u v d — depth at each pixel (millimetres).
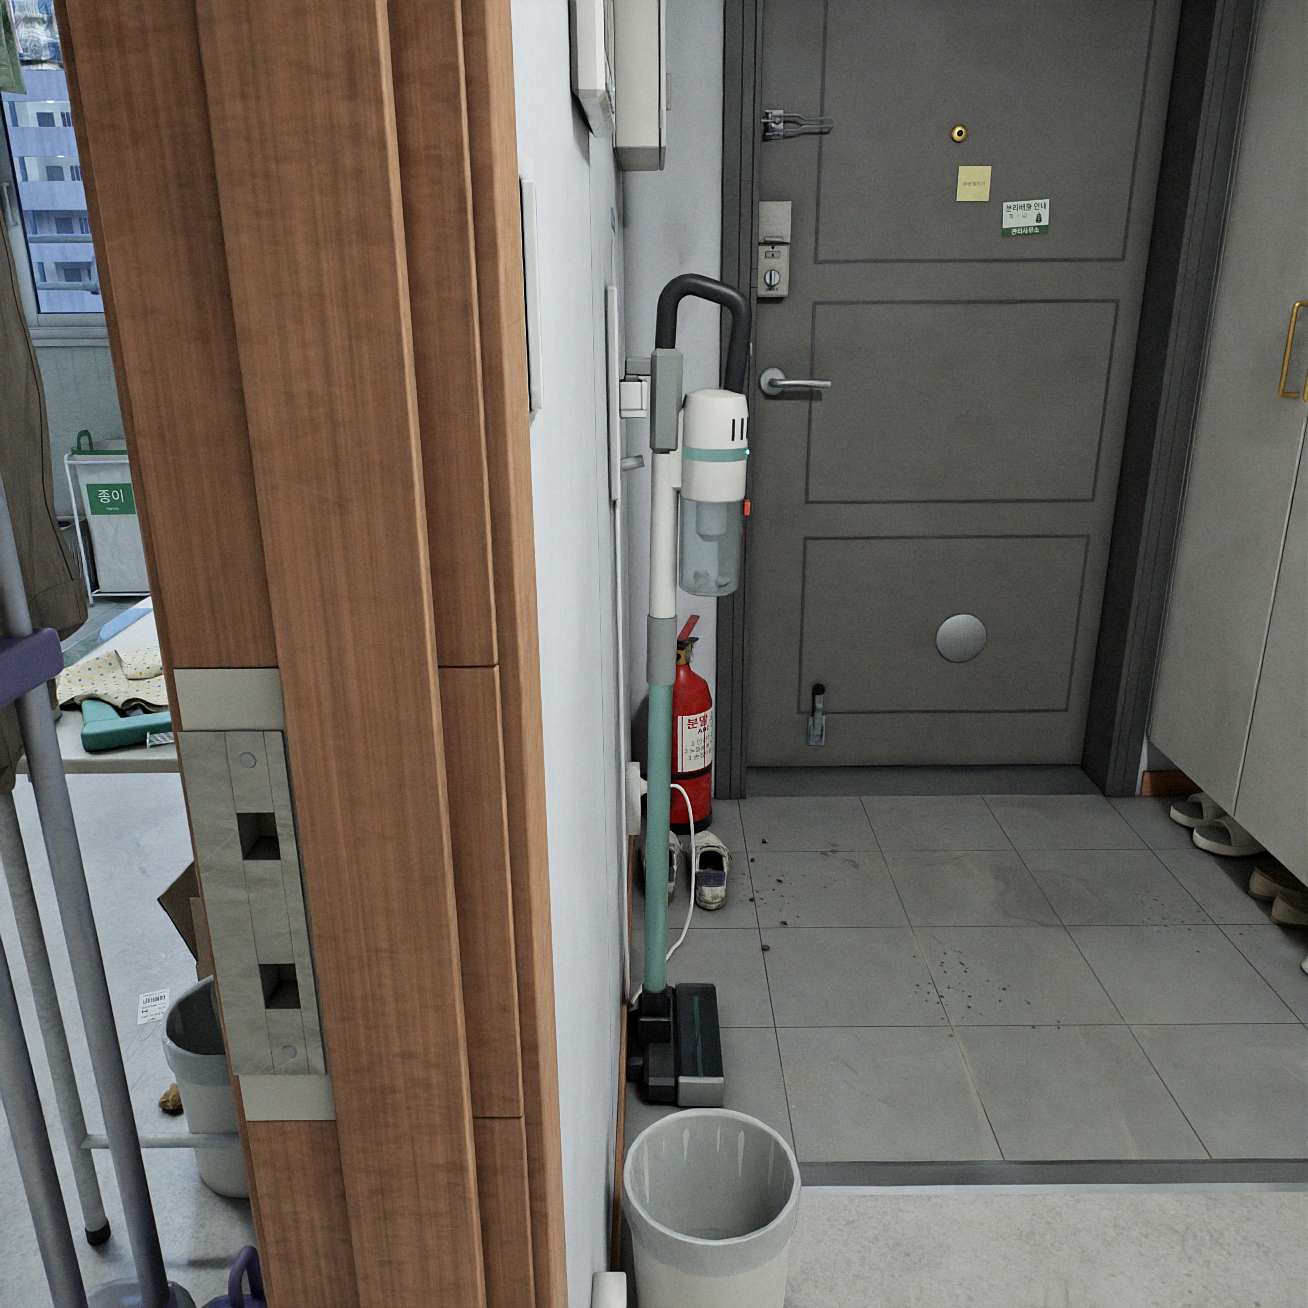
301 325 356
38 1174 883
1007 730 2782
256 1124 476
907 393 2507
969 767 2824
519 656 410
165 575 395
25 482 976
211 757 418
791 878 2312
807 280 2426
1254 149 2128
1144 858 2382
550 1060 506
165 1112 1672
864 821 2553
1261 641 2116
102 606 4298
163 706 1260
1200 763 2357
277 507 375
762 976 1988
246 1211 1492
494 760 420
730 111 2168
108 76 343
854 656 2715
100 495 4158
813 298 2438
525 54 530
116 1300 1119
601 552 1242
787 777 2774
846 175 2356
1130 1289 1368
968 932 2117
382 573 383
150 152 350
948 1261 1409
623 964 1917
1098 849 2421
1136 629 2524
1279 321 2048
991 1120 1644
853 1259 1413
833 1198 1507
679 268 2275
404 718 401
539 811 466
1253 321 2136
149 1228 1049
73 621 1032
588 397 1018
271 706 412
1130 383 2501
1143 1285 1373
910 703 2757
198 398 375
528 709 429
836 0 2248
